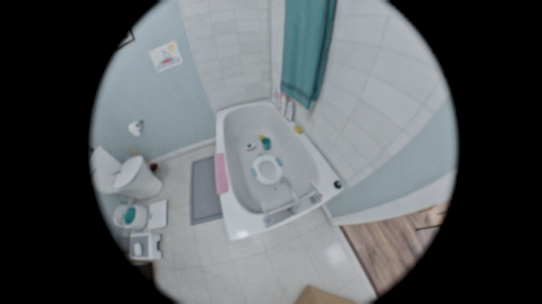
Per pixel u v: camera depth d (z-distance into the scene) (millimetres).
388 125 258
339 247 614
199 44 578
